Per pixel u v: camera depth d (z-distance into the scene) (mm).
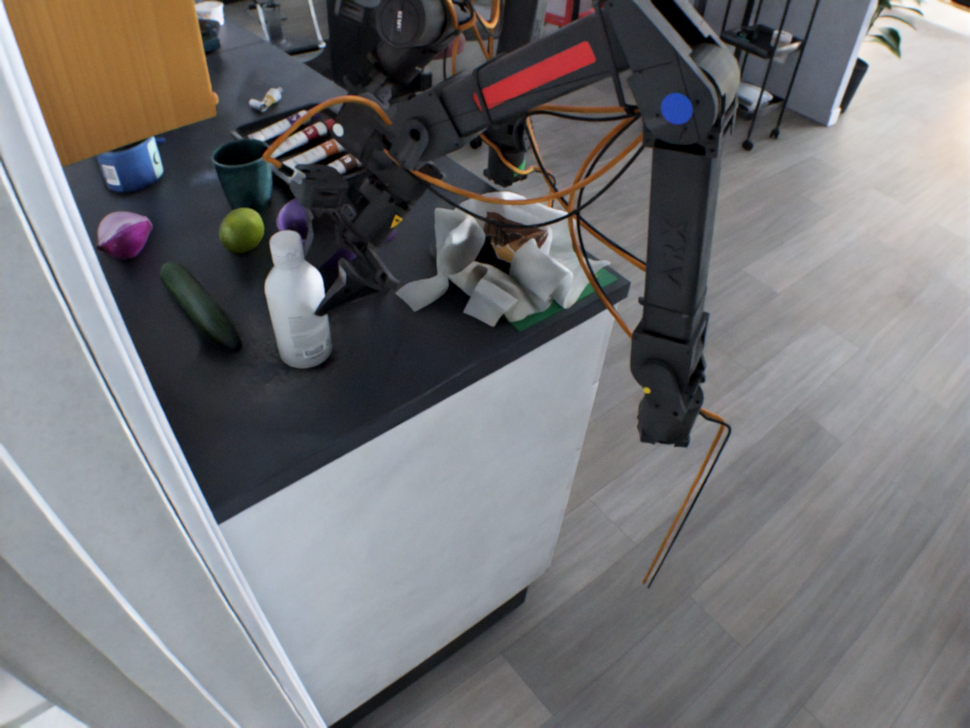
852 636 1460
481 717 1332
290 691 585
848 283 2444
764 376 2069
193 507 355
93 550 308
